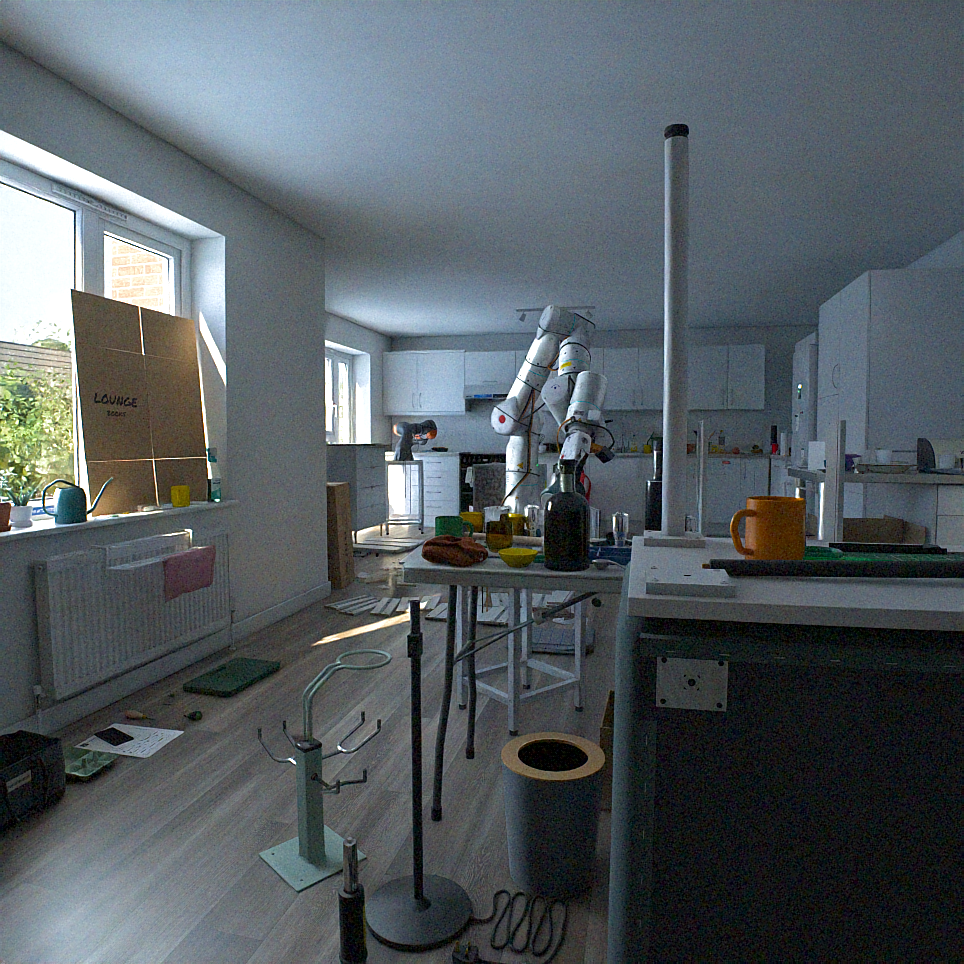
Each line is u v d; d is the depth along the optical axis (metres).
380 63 2.301
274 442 3.848
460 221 4.048
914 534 3.102
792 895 0.753
